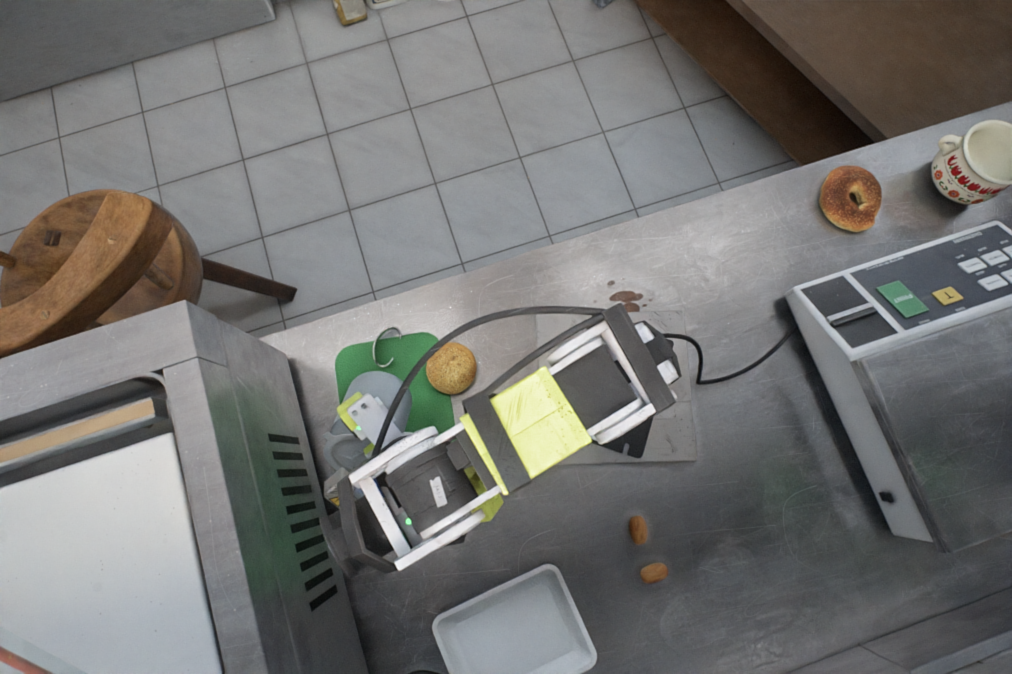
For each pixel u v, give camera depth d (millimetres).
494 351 850
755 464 812
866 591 775
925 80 1457
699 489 806
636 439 801
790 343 849
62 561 537
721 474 810
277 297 1742
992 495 674
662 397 417
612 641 765
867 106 1442
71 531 543
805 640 762
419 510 409
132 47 1933
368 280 1821
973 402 697
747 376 839
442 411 828
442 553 790
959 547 662
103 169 1914
